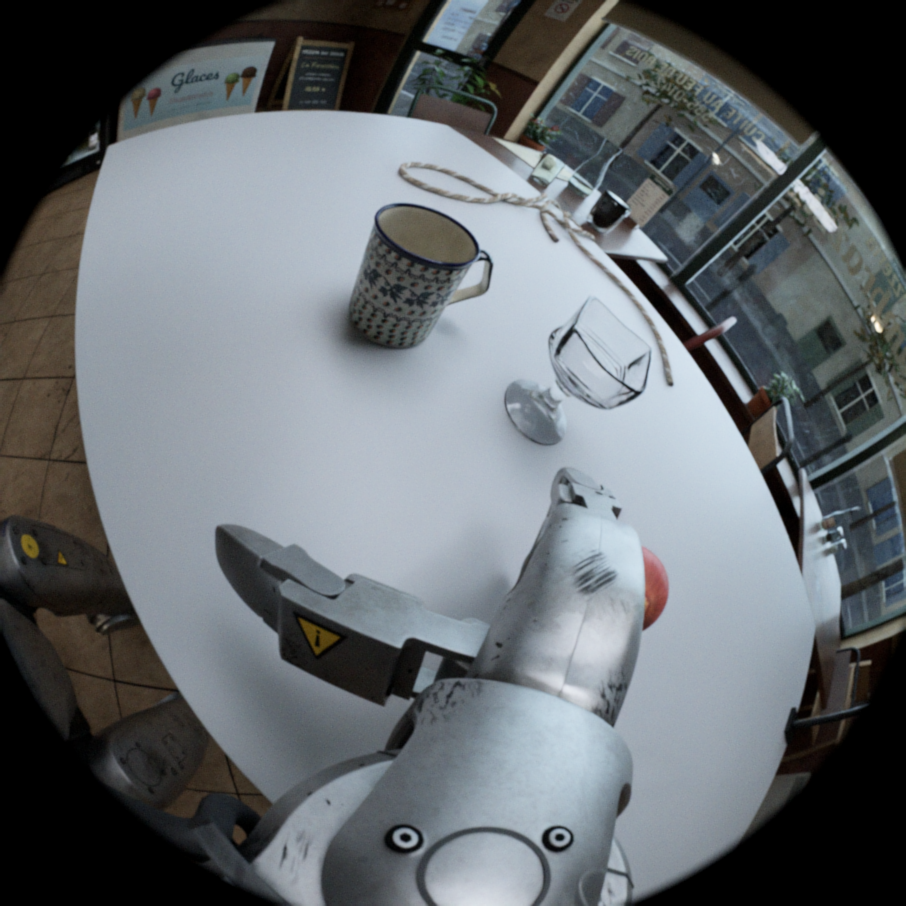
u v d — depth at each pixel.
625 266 1.461
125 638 0.581
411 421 0.276
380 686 0.083
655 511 0.358
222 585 0.174
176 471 0.187
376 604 0.092
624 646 0.069
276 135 0.406
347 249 0.333
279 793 0.128
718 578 0.368
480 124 1.207
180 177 0.286
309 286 0.292
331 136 0.462
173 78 0.815
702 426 0.505
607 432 0.375
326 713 0.167
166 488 0.180
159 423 0.191
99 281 0.197
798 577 0.523
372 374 0.280
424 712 0.051
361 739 0.166
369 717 0.175
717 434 0.525
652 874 0.147
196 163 0.308
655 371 0.499
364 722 0.172
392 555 0.227
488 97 1.398
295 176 0.364
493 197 0.522
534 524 0.283
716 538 0.398
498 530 0.267
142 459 0.178
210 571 0.174
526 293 0.428
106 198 0.224
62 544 0.225
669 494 0.383
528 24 0.925
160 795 0.129
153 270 0.228
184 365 0.214
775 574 0.461
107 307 0.195
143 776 0.131
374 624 0.084
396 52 1.505
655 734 0.239
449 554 0.244
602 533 0.103
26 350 0.627
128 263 0.217
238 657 0.160
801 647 0.439
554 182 0.949
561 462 0.325
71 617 0.507
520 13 0.900
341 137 0.471
